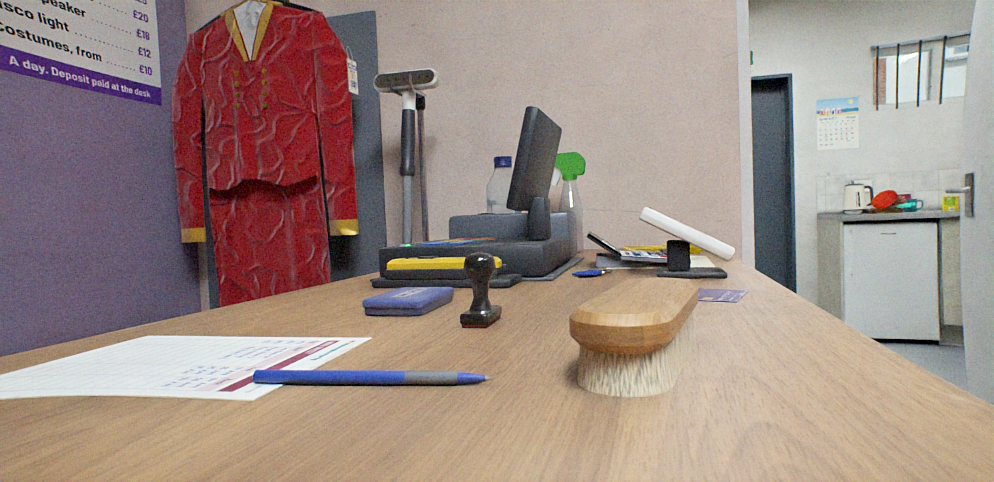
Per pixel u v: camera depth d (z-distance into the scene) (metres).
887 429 0.230
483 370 0.339
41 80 1.346
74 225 1.394
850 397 0.268
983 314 1.952
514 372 0.332
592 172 1.425
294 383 0.322
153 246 1.608
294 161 1.492
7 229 1.272
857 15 4.330
